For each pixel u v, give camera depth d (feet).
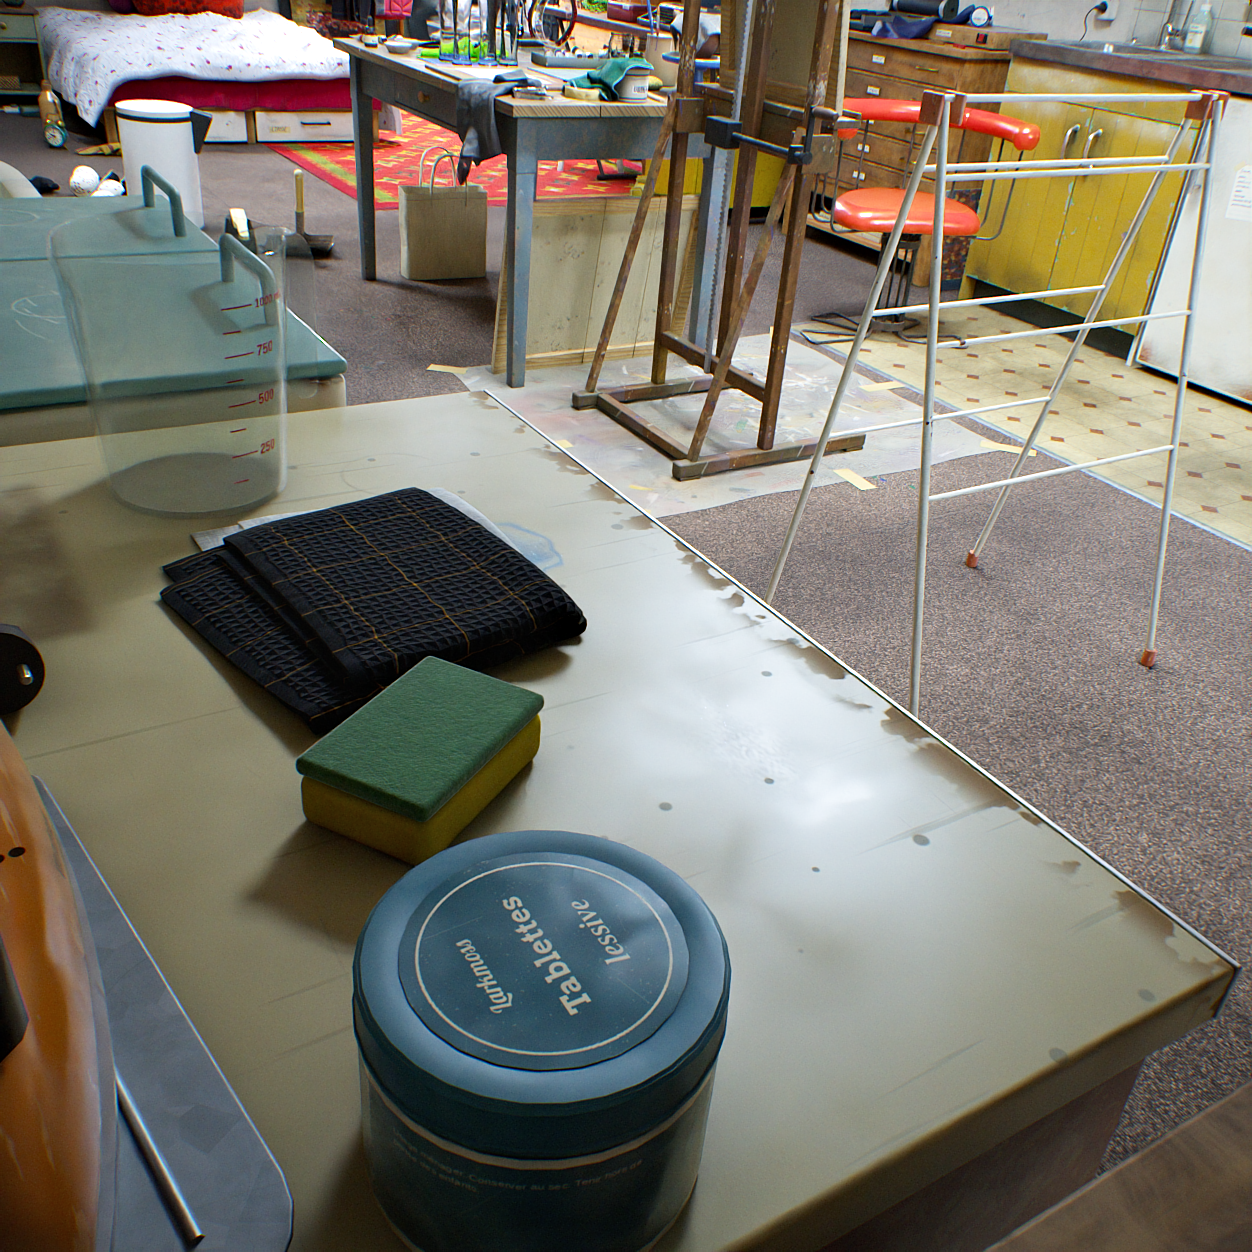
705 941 1.079
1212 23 13.586
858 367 12.519
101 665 1.810
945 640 7.749
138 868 1.449
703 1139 1.120
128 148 14.287
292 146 20.340
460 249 14.082
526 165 10.139
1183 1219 1.234
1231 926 5.653
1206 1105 4.759
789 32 9.106
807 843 1.586
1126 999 1.395
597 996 1.016
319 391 2.867
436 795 1.447
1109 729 7.007
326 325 12.297
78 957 1.159
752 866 1.538
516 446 2.672
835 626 7.792
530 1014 0.994
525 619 1.889
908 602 8.155
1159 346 12.847
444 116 11.187
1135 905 1.534
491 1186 0.967
